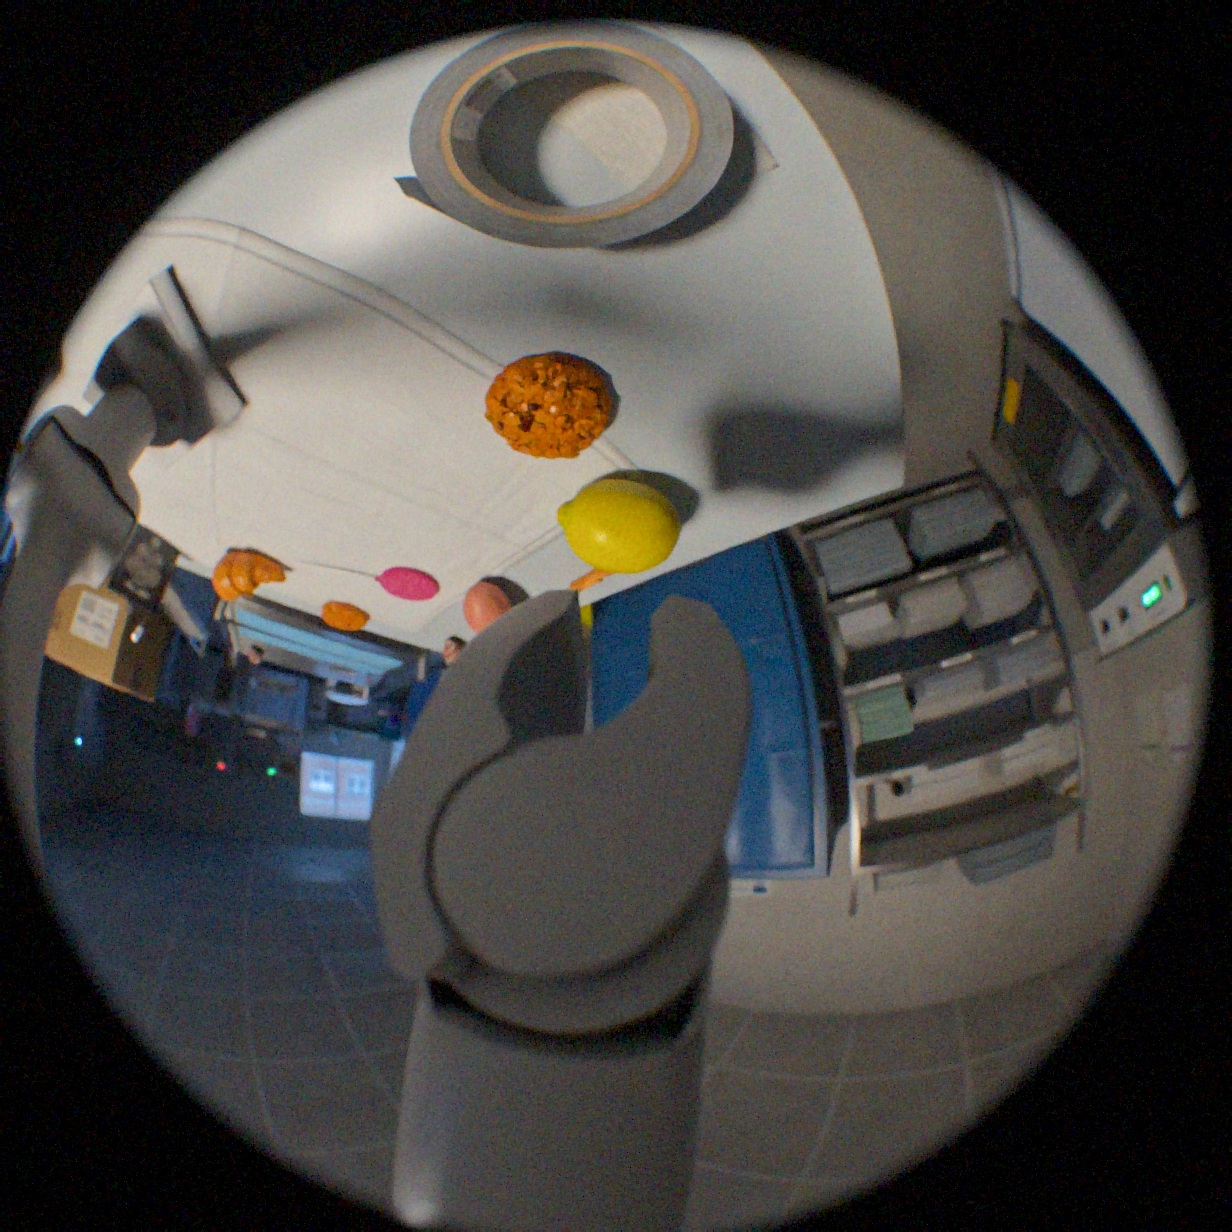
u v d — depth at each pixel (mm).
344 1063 424
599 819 53
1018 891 475
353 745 4713
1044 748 513
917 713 1194
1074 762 463
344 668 737
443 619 496
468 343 144
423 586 386
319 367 127
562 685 122
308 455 189
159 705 2115
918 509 1055
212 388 87
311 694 4082
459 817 53
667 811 54
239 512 216
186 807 2086
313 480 214
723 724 67
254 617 429
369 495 246
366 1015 848
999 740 666
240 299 55
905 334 526
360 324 112
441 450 218
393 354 138
